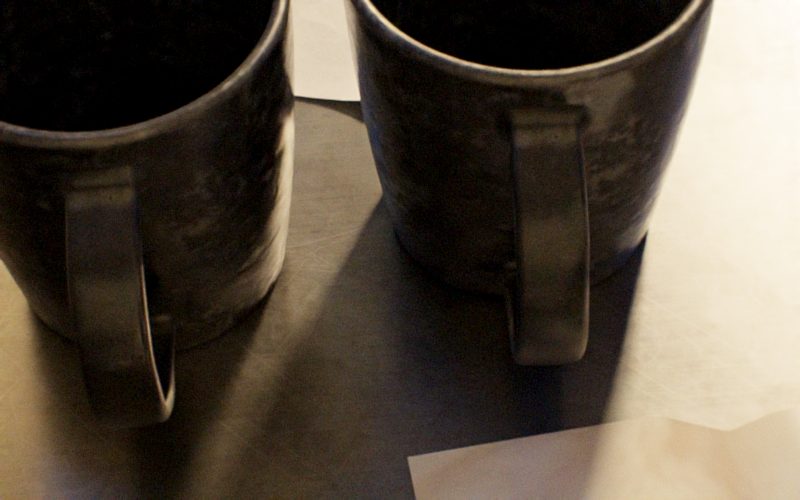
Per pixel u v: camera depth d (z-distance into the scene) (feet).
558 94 1.184
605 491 1.288
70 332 1.385
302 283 1.442
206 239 1.278
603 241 1.361
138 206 1.177
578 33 1.479
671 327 1.395
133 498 1.308
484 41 1.498
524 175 1.185
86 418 1.359
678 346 1.382
